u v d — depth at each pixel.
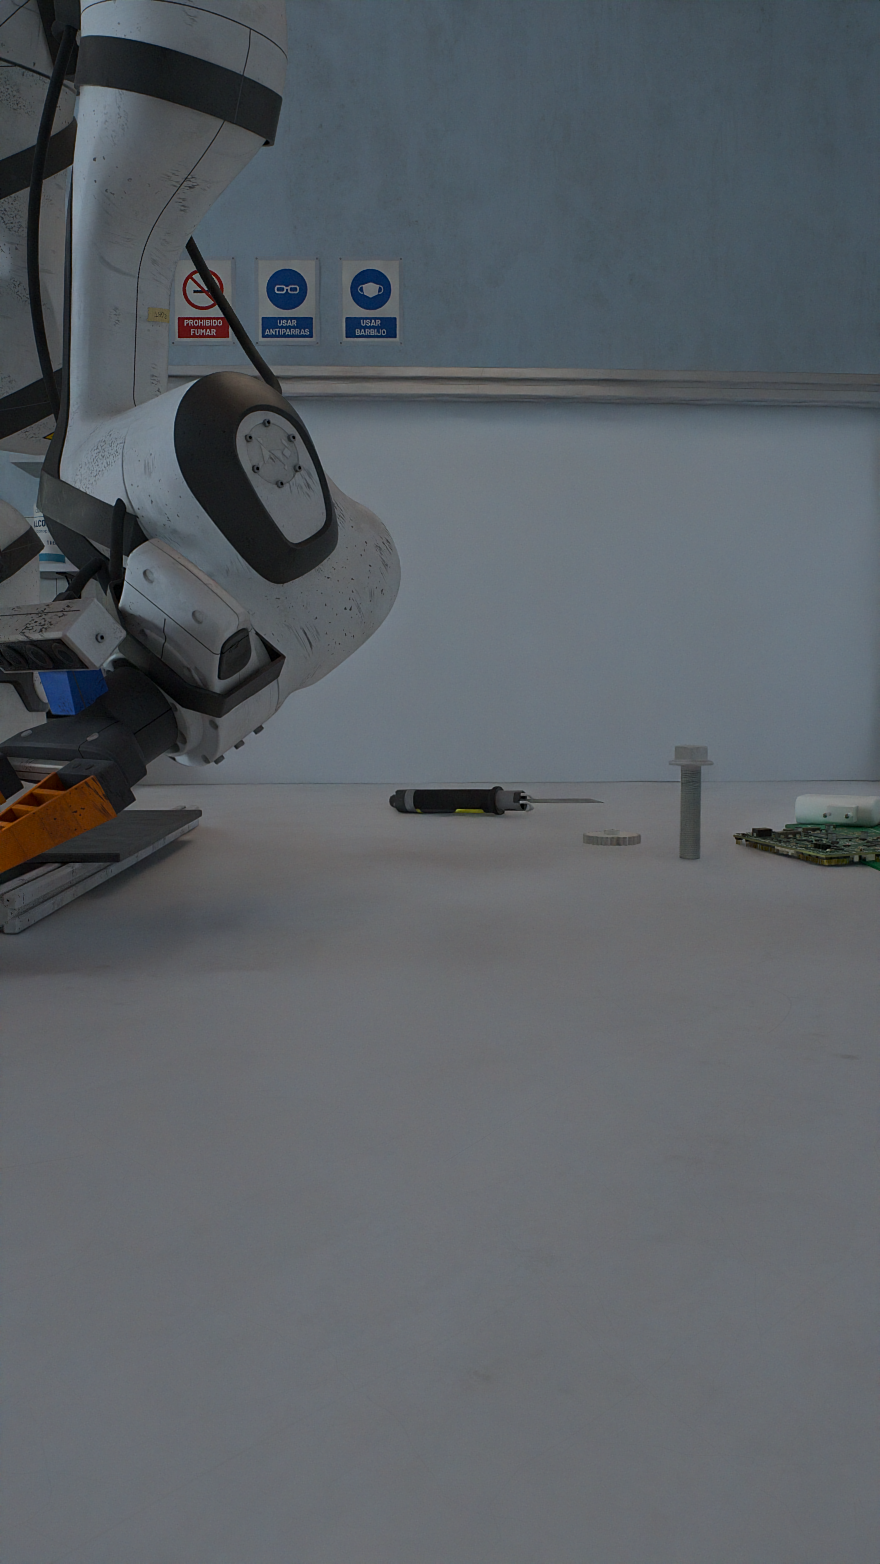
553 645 1.698
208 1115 0.311
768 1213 0.248
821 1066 0.351
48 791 0.498
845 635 1.716
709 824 1.087
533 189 3.327
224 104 0.575
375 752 1.697
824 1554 0.146
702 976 0.471
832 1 3.311
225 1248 0.233
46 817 0.487
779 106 3.329
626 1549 0.148
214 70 0.565
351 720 1.692
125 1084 0.336
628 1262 0.227
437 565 1.682
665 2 3.299
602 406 1.677
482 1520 0.153
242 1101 0.322
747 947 0.527
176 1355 0.194
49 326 0.774
